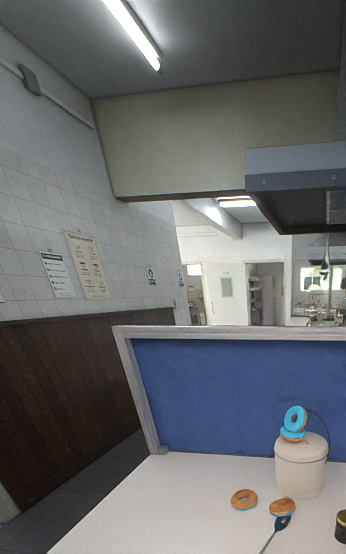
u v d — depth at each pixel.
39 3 1.534
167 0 1.524
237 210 5.346
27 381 1.942
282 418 1.168
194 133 2.294
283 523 0.892
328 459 1.367
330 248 4.780
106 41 1.767
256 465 1.201
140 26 1.647
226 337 0.961
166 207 3.445
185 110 2.231
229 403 1.156
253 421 1.174
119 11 1.498
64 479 2.277
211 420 1.215
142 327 0.982
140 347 1.077
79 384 2.365
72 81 2.094
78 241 2.267
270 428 1.195
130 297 2.925
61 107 2.054
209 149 2.331
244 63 1.944
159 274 3.401
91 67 1.967
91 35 1.725
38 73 1.881
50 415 2.128
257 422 1.177
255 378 1.078
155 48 1.792
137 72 2.015
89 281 2.400
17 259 1.836
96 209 2.423
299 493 0.978
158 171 2.457
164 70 1.999
